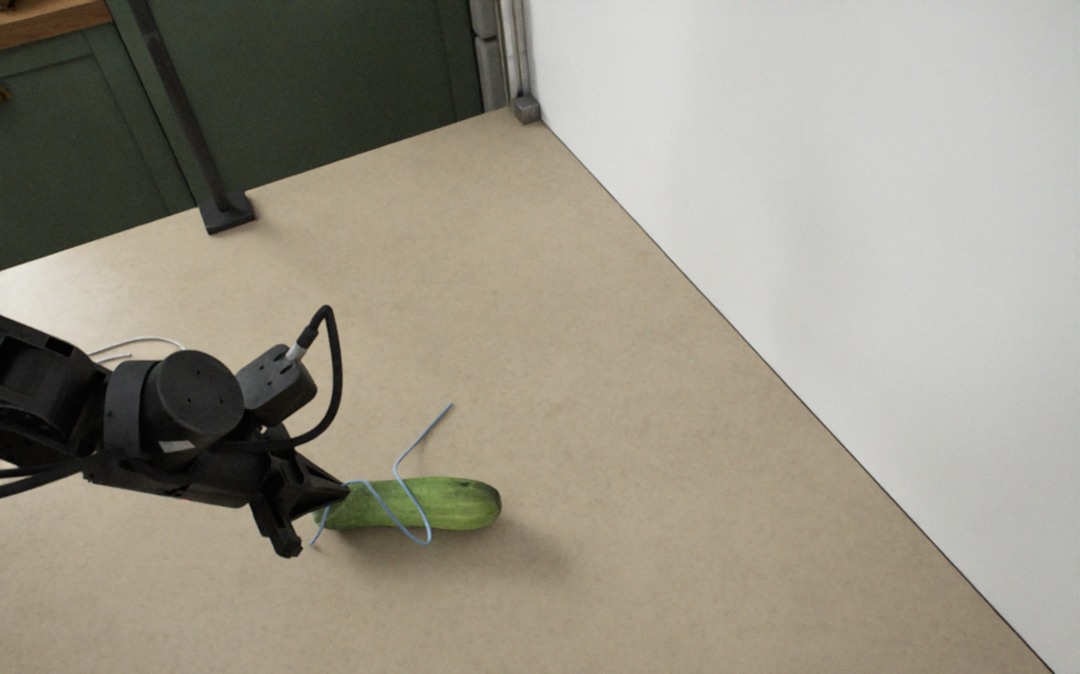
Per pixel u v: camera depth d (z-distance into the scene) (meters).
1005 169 0.530
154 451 0.561
